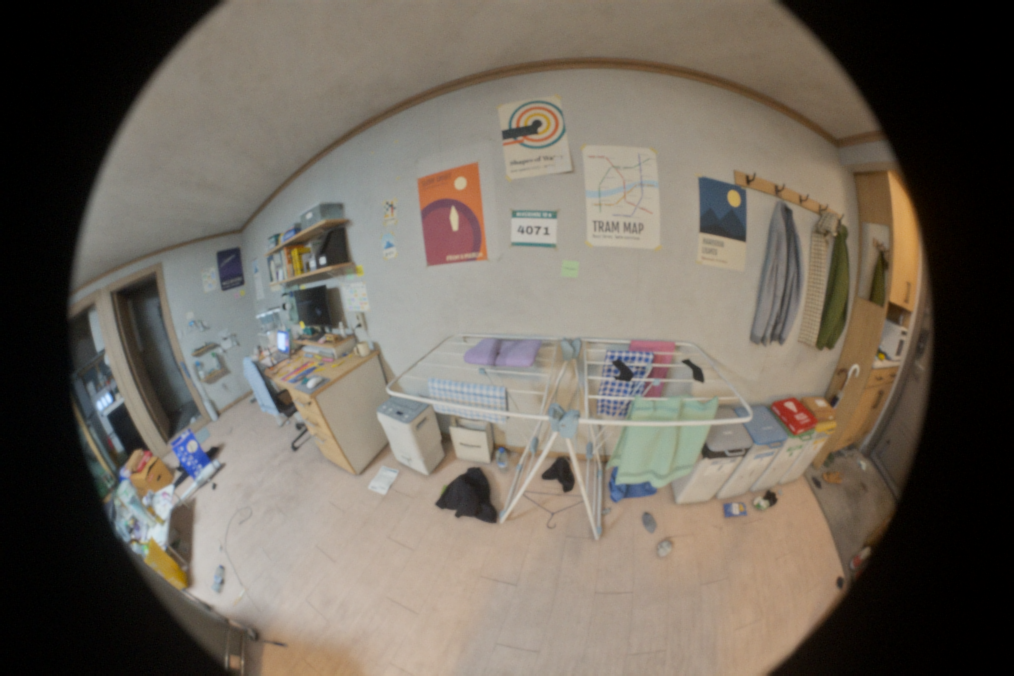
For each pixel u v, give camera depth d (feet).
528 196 3.251
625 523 3.080
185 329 4.068
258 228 5.658
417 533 3.251
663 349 3.232
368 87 2.225
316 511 3.262
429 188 3.605
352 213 4.223
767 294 2.245
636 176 2.657
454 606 2.009
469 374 4.734
